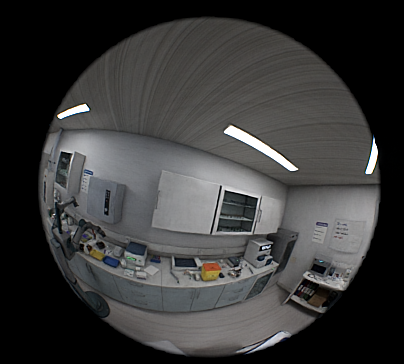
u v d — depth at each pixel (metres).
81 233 0.362
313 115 0.347
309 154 0.777
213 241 1.568
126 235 1.112
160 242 1.291
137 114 0.744
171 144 1.367
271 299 1.036
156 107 0.672
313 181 1.406
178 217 1.080
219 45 0.150
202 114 0.747
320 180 1.223
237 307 0.986
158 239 1.284
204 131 1.011
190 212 1.126
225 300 0.989
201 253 1.414
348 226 0.545
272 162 1.330
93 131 0.849
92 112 0.464
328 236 0.950
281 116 0.524
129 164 1.163
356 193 0.487
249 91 0.425
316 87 0.148
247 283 1.114
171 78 0.384
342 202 0.823
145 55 0.151
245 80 0.352
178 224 1.078
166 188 1.043
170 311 0.691
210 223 1.203
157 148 1.300
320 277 0.535
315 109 0.293
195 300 0.833
